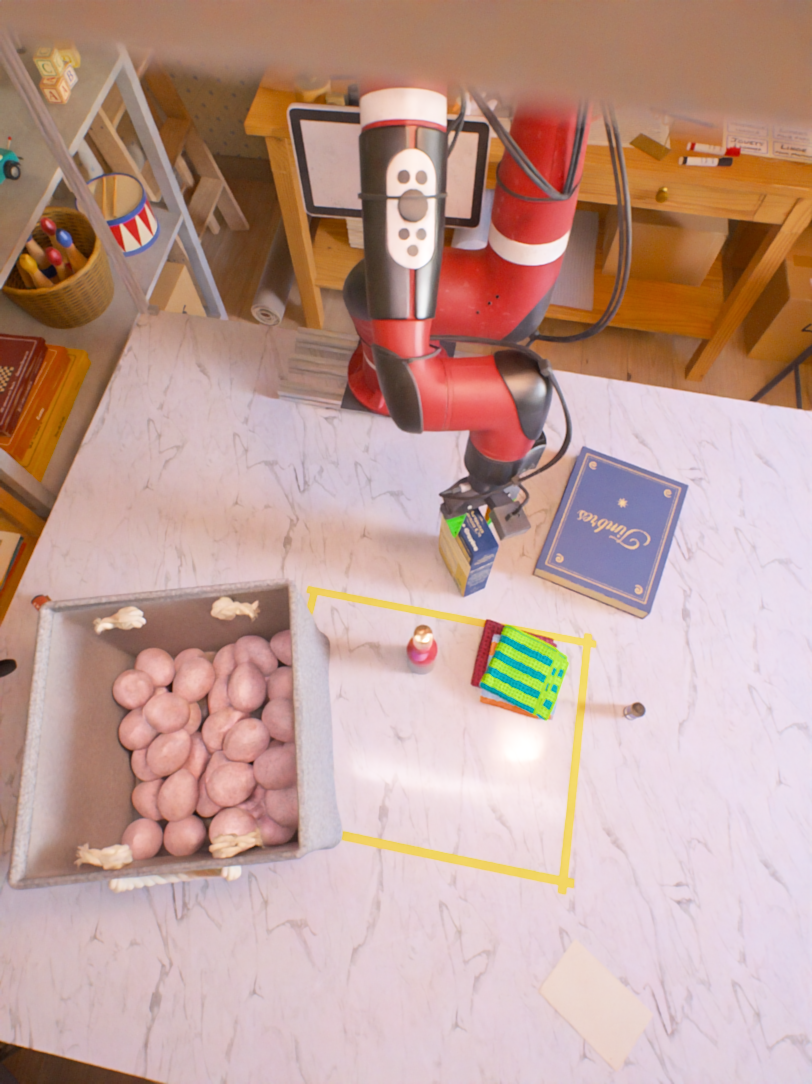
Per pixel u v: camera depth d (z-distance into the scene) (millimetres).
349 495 1239
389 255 662
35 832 746
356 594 1162
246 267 2492
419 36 51
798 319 2099
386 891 975
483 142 799
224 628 989
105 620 846
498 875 981
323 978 931
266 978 932
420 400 716
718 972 927
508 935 950
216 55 56
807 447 1269
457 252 925
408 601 1155
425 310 687
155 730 983
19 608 1158
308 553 1194
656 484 1196
